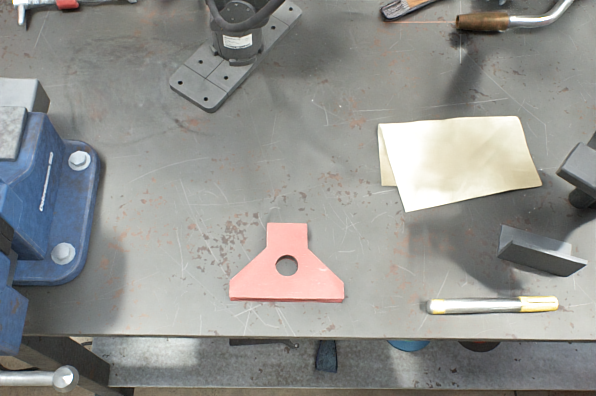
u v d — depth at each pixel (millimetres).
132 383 1215
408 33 778
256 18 426
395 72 750
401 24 783
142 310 604
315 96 727
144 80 723
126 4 771
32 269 595
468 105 735
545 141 719
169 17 766
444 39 777
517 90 749
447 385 1249
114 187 660
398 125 703
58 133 685
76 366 1002
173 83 710
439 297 628
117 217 646
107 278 616
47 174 595
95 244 631
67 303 603
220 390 1386
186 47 748
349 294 624
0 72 716
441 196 676
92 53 735
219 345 1257
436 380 1252
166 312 605
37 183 571
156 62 735
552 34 791
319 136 703
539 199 684
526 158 704
